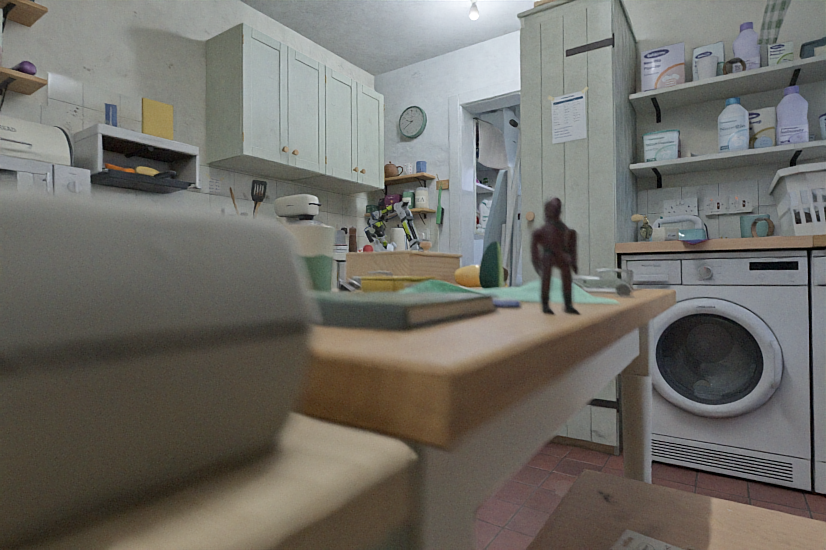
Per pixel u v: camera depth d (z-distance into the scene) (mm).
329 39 3249
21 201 84
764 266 1650
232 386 115
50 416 84
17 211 83
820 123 1887
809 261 1619
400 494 133
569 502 642
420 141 3590
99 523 95
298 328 133
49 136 1648
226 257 116
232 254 117
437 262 1045
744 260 1684
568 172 2039
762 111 2064
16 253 81
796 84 2056
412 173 3507
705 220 2255
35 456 83
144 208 103
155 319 99
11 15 1846
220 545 88
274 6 2847
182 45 2486
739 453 1693
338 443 140
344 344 212
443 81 3477
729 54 2211
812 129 2038
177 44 2463
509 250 2286
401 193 3690
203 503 103
